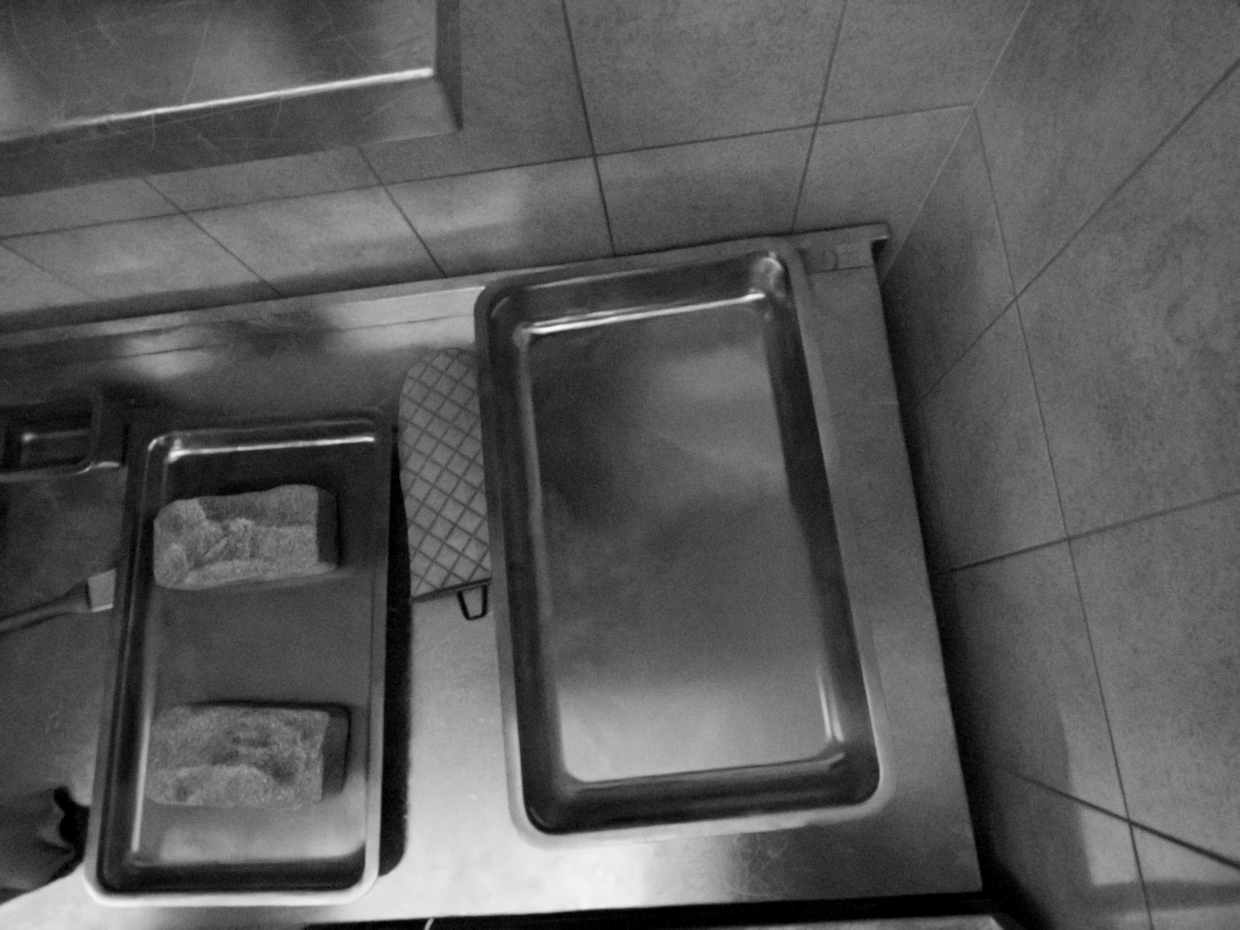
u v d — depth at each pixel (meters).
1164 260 0.431
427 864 0.746
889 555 0.765
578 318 0.741
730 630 0.666
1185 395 0.424
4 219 0.706
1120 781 0.531
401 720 0.780
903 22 0.560
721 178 0.732
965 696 0.821
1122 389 0.483
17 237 0.736
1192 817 0.455
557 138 0.656
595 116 0.633
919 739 0.724
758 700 0.650
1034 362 0.595
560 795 0.642
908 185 0.769
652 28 0.547
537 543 0.698
